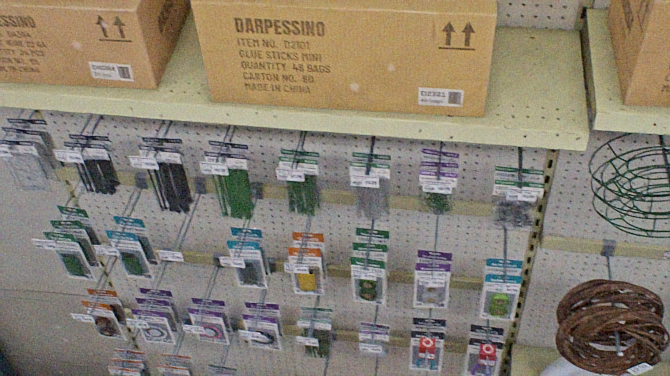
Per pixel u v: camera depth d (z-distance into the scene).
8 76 1.447
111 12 1.319
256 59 1.323
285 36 1.282
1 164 2.168
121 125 1.896
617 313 1.703
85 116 1.891
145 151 1.646
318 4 1.239
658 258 1.910
